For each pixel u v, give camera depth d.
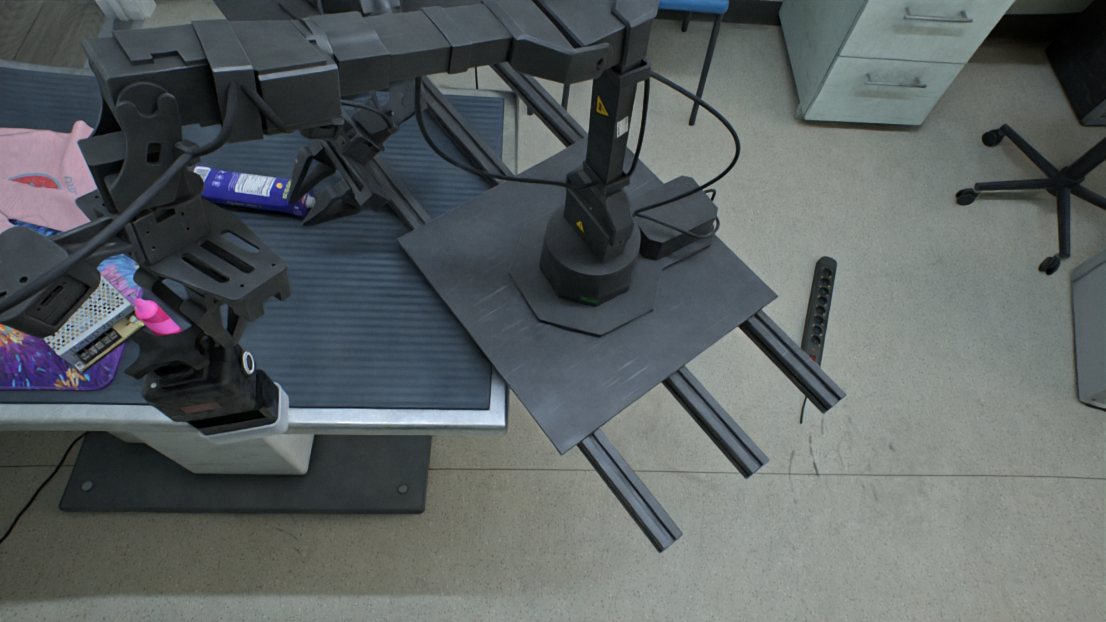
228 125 0.353
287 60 0.367
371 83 0.425
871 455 1.710
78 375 0.826
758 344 0.905
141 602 1.440
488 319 0.864
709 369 1.795
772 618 1.509
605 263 0.821
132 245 0.390
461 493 1.594
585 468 1.642
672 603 1.510
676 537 0.754
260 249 0.431
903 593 1.553
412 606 1.472
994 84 2.420
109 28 2.248
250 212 0.961
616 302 0.879
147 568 1.472
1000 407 1.800
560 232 0.838
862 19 1.842
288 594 1.467
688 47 2.401
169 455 1.389
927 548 1.606
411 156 1.031
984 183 2.056
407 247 0.908
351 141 0.818
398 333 0.886
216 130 1.029
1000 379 1.841
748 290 0.912
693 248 0.929
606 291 0.849
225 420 0.576
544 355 0.844
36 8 2.260
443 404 0.842
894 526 1.627
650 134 2.191
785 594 1.535
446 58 0.449
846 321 1.897
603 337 0.863
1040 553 1.620
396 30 0.436
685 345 0.865
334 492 1.528
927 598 1.551
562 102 2.154
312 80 0.375
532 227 0.928
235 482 1.525
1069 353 1.896
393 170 1.016
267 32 0.386
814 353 1.804
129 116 0.345
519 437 1.669
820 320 1.871
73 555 1.476
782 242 2.015
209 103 0.371
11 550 1.477
